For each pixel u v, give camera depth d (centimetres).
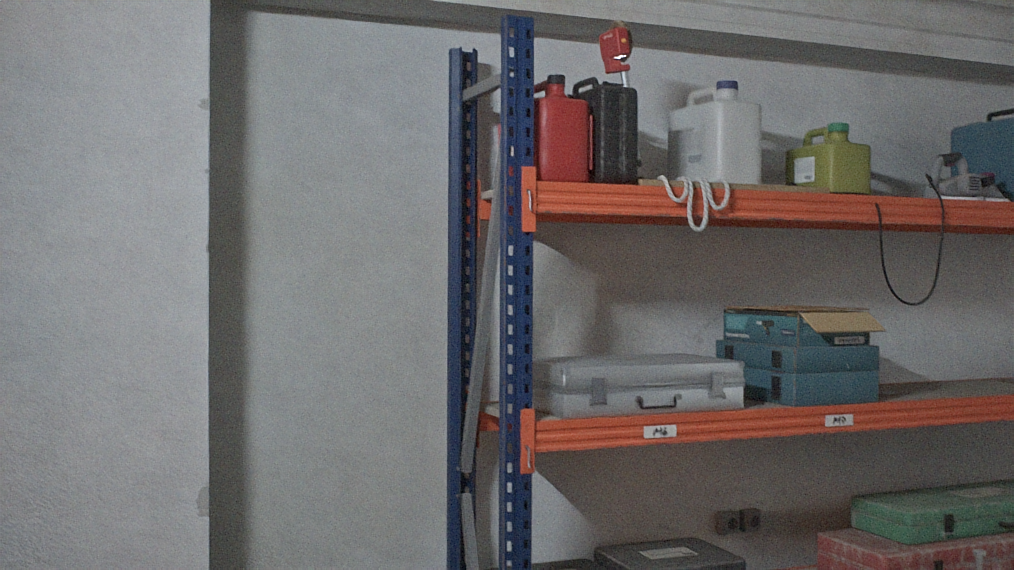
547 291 325.2
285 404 295.5
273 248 293.7
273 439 294.4
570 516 329.2
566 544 328.8
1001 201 325.4
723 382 288.2
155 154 246.4
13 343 235.4
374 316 304.8
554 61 325.0
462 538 306.6
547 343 325.4
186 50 248.7
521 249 264.7
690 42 336.3
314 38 297.1
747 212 290.4
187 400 249.9
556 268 326.2
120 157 243.5
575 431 271.6
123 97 243.5
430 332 311.2
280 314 294.6
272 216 293.4
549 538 326.6
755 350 315.2
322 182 298.6
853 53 350.3
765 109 354.5
